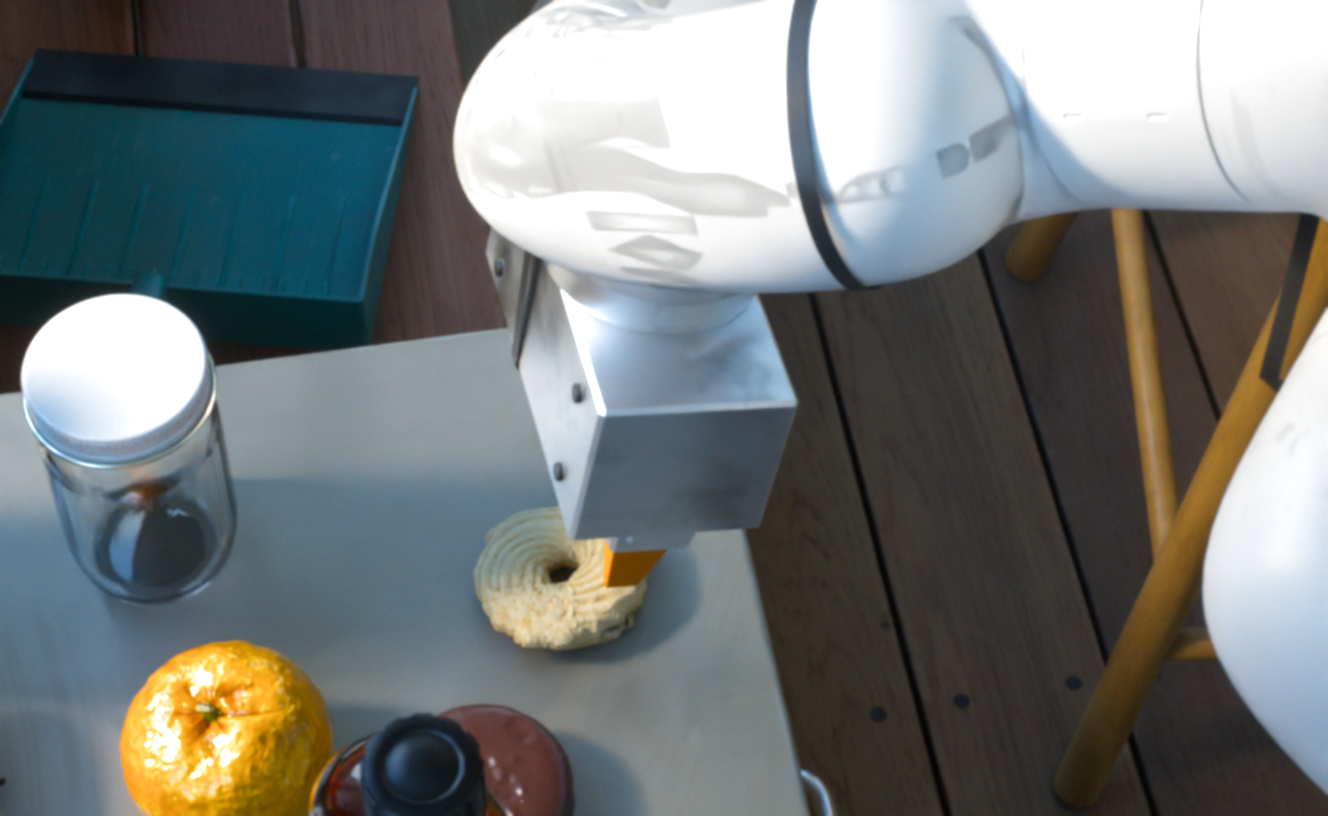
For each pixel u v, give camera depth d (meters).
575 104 0.743
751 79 0.706
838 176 0.697
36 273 1.641
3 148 1.690
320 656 0.969
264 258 1.649
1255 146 0.668
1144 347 1.897
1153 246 2.249
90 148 1.698
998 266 2.235
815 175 0.699
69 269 1.641
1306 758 0.668
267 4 1.777
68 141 1.701
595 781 0.941
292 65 1.746
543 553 0.977
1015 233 2.255
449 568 0.991
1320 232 1.568
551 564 0.980
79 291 1.589
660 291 0.837
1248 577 0.651
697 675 0.966
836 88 0.694
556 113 0.749
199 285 1.637
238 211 1.669
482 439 1.025
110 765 0.943
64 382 0.904
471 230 1.668
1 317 1.616
